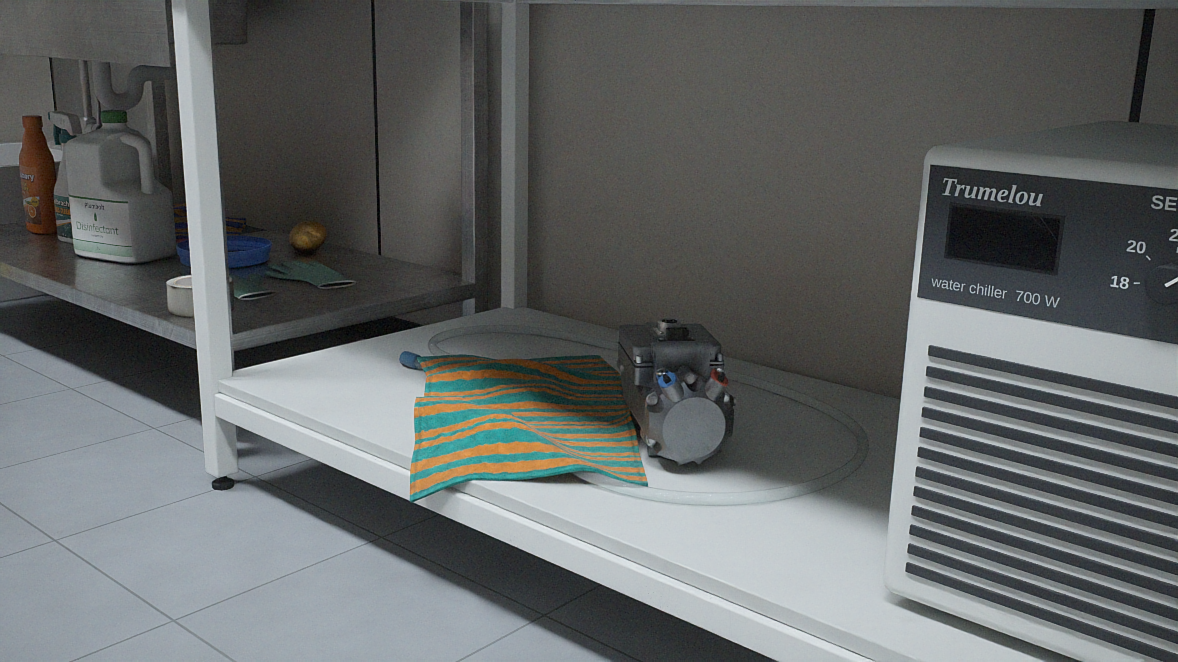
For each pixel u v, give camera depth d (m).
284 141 2.522
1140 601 0.859
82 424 1.899
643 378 1.331
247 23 2.532
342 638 1.262
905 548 0.988
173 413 1.961
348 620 1.300
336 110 2.378
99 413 1.953
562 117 1.962
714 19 1.721
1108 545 0.867
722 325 1.818
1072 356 0.862
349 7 2.287
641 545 1.123
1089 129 1.093
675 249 1.852
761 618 1.027
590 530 1.158
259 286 2.002
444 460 1.307
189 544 1.478
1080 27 1.378
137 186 2.204
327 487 1.667
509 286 2.034
